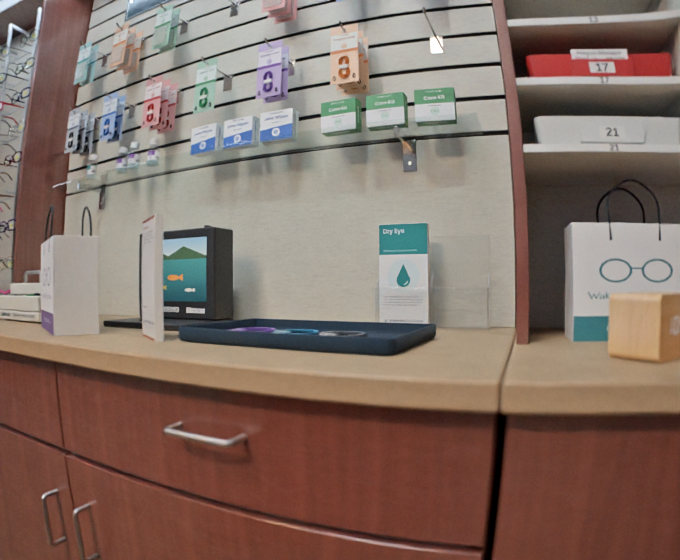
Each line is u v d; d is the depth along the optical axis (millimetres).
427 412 454
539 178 795
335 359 544
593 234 625
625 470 380
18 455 738
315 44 1022
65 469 675
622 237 611
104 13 1323
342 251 1000
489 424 432
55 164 1312
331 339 589
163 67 1199
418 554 456
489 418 432
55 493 684
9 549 773
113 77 1283
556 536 403
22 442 729
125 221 1240
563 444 405
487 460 432
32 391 705
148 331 720
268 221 1066
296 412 507
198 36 1154
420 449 457
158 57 1209
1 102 1306
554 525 404
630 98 619
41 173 1263
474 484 436
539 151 625
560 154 628
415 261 882
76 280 741
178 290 979
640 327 444
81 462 656
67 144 1229
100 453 635
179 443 571
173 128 1137
